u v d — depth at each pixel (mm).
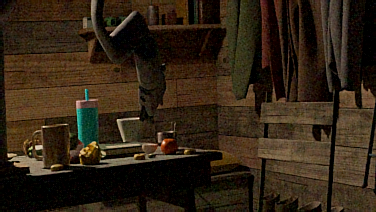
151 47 2037
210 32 4533
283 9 3416
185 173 2087
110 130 4237
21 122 4008
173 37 4419
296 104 2532
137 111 4313
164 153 2143
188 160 2064
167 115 4400
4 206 1840
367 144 3206
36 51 4044
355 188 3301
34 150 2027
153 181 2038
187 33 4462
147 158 2081
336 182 3431
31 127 4033
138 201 2520
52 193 1899
